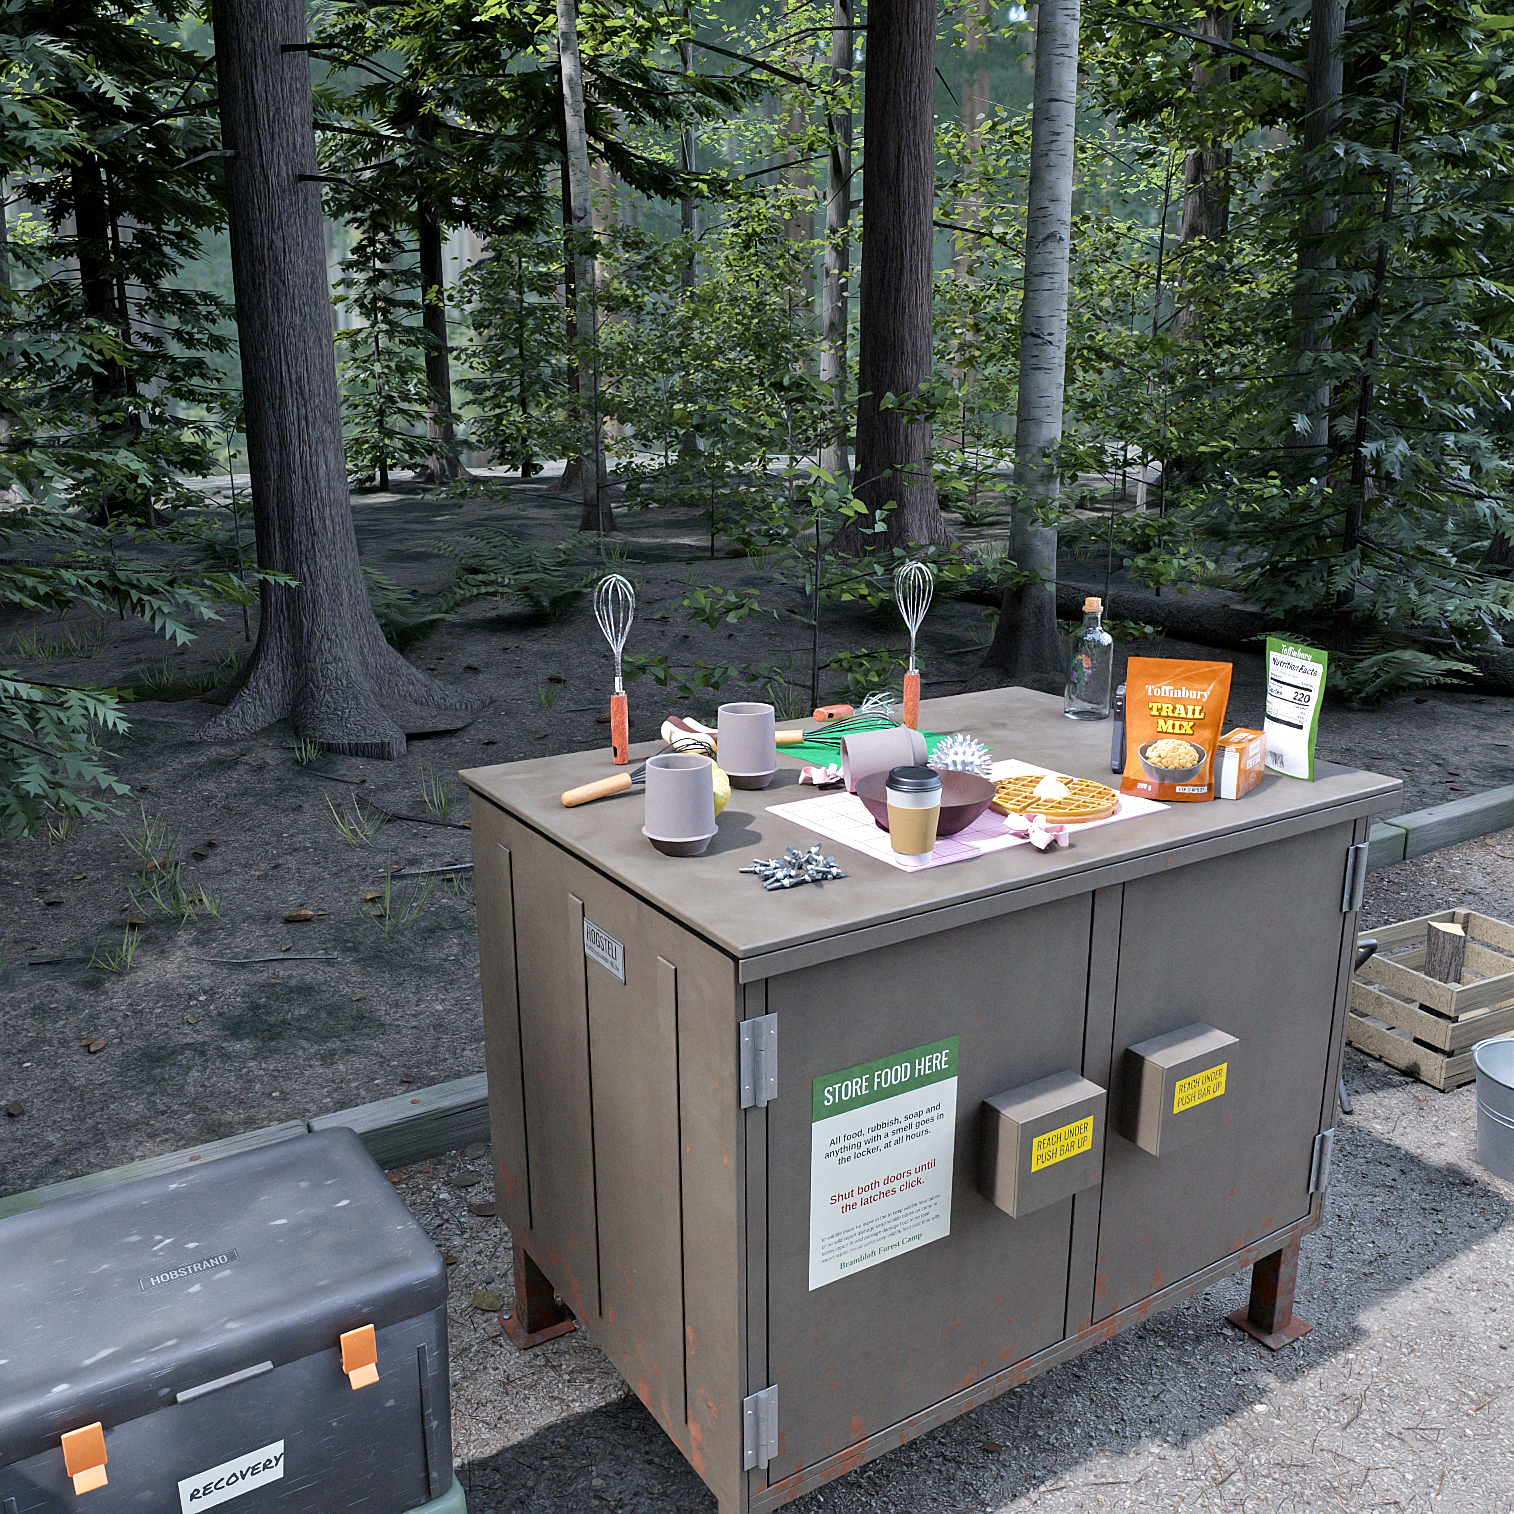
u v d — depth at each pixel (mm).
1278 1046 1939
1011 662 6522
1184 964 1777
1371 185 6586
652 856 1601
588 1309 1871
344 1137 1645
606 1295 1804
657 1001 1537
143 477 3553
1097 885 1595
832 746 2079
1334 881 1928
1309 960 1935
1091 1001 1689
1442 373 6489
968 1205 1647
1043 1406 2012
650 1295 1675
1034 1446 1933
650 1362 1706
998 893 1558
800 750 2088
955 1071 1583
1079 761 2017
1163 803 1801
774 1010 1415
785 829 1701
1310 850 1879
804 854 1557
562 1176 1884
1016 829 1635
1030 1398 2029
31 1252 1421
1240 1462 1893
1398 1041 3000
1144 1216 1850
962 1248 1658
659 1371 1685
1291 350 6373
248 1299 1347
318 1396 1352
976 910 1495
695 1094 1487
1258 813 1754
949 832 1649
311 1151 1621
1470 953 3308
